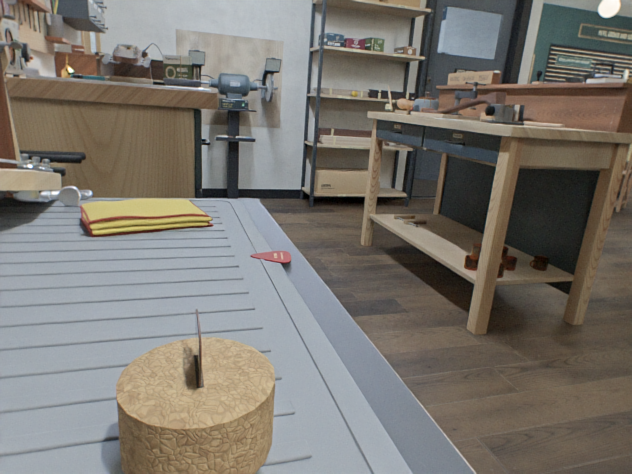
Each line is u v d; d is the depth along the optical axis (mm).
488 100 2085
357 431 160
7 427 151
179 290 265
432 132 2240
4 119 713
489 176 2678
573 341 1969
